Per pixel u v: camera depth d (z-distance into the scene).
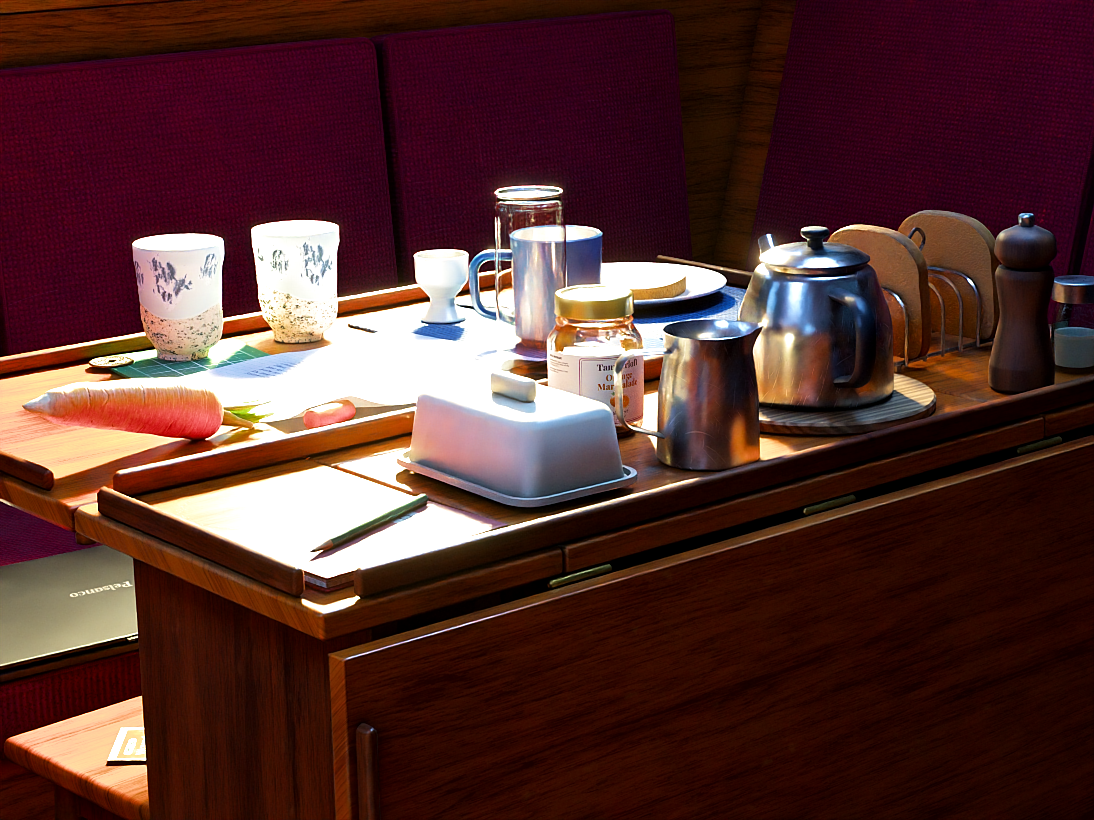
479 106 3.169
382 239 3.098
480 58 3.173
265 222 2.967
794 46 3.434
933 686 1.756
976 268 2.019
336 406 1.823
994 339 1.901
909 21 3.262
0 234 2.759
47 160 2.780
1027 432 1.810
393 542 1.507
